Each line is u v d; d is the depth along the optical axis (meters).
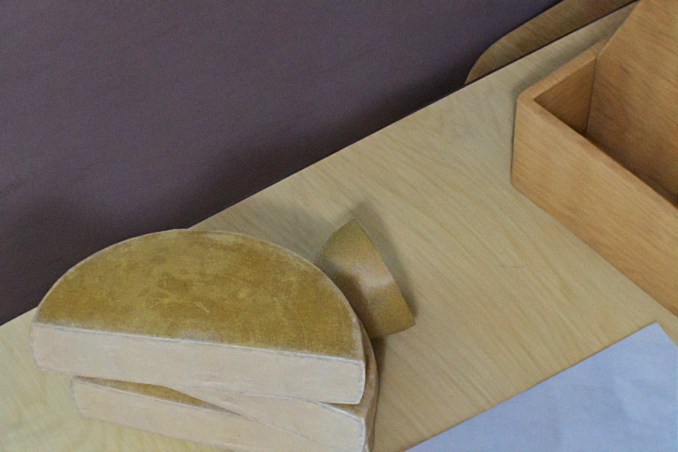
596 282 0.674
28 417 0.631
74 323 0.553
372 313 0.622
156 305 0.562
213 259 0.584
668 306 0.656
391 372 0.643
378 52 1.153
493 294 0.671
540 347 0.649
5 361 0.653
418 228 0.700
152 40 1.001
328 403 0.566
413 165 0.729
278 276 0.579
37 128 0.992
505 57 1.133
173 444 0.620
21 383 0.644
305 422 0.579
